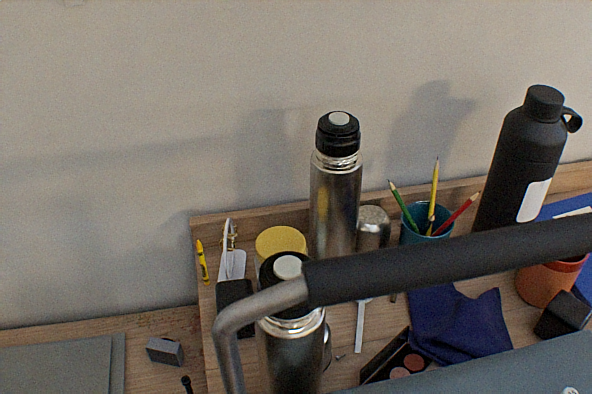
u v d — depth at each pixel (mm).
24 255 770
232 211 775
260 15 601
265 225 785
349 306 706
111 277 842
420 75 705
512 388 476
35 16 539
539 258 303
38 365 778
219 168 741
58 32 558
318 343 467
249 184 772
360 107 721
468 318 647
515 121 622
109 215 754
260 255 643
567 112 618
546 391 471
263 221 779
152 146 691
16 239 745
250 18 601
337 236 684
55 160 671
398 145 782
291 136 730
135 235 792
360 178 641
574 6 674
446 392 476
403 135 771
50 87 601
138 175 718
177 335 852
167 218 782
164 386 778
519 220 687
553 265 634
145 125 667
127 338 845
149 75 622
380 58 674
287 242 660
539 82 755
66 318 889
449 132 785
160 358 798
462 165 839
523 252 298
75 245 779
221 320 294
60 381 758
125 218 765
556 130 603
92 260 808
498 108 773
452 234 811
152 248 818
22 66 574
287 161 758
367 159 787
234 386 338
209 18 590
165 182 736
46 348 804
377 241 749
